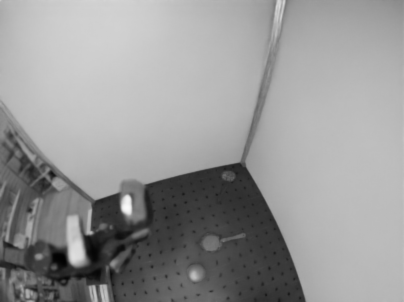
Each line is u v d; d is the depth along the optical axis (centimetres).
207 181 67.9
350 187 19.9
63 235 139.3
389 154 7.1
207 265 49.9
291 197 43.8
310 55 12.0
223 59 24.8
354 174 17.9
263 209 60.2
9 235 77.0
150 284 46.4
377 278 10.3
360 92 7.4
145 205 24.9
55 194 175.1
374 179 12.5
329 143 22.5
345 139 17.4
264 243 53.0
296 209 42.4
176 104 36.5
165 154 54.8
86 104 24.6
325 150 24.6
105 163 47.3
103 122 32.6
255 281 46.1
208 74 29.1
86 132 32.5
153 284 46.4
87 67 15.0
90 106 25.9
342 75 8.7
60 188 171.8
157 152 52.5
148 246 53.5
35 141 21.9
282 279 45.4
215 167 72.2
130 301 42.7
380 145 8.6
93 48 11.0
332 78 11.7
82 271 17.7
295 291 42.3
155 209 61.3
